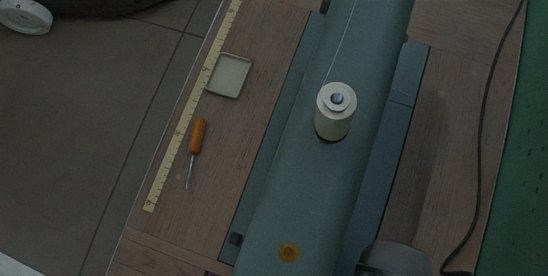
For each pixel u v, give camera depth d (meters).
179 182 0.578
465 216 0.544
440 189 0.555
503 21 0.616
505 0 0.625
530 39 0.599
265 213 0.325
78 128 1.428
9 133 1.440
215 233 0.557
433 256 0.533
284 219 0.322
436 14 0.624
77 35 1.528
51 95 1.468
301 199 0.325
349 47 0.356
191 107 0.605
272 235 0.319
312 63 0.361
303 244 0.316
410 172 0.564
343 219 0.327
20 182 1.389
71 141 1.417
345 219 0.328
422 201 0.553
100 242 1.320
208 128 0.596
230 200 0.568
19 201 1.371
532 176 0.469
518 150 0.534
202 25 1.504
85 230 1.333
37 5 1.395
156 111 1.427
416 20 0.623
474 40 0.610
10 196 1.377
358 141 0.337
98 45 1.510
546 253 0.382
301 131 0.339
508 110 0.578
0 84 1.496
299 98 0.353
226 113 0.600
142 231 0.563
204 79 0.616
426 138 0.575
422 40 0.614
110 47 1.504
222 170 0.579
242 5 0.645
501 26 0.614
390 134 0.575
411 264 0.379
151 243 0.558
